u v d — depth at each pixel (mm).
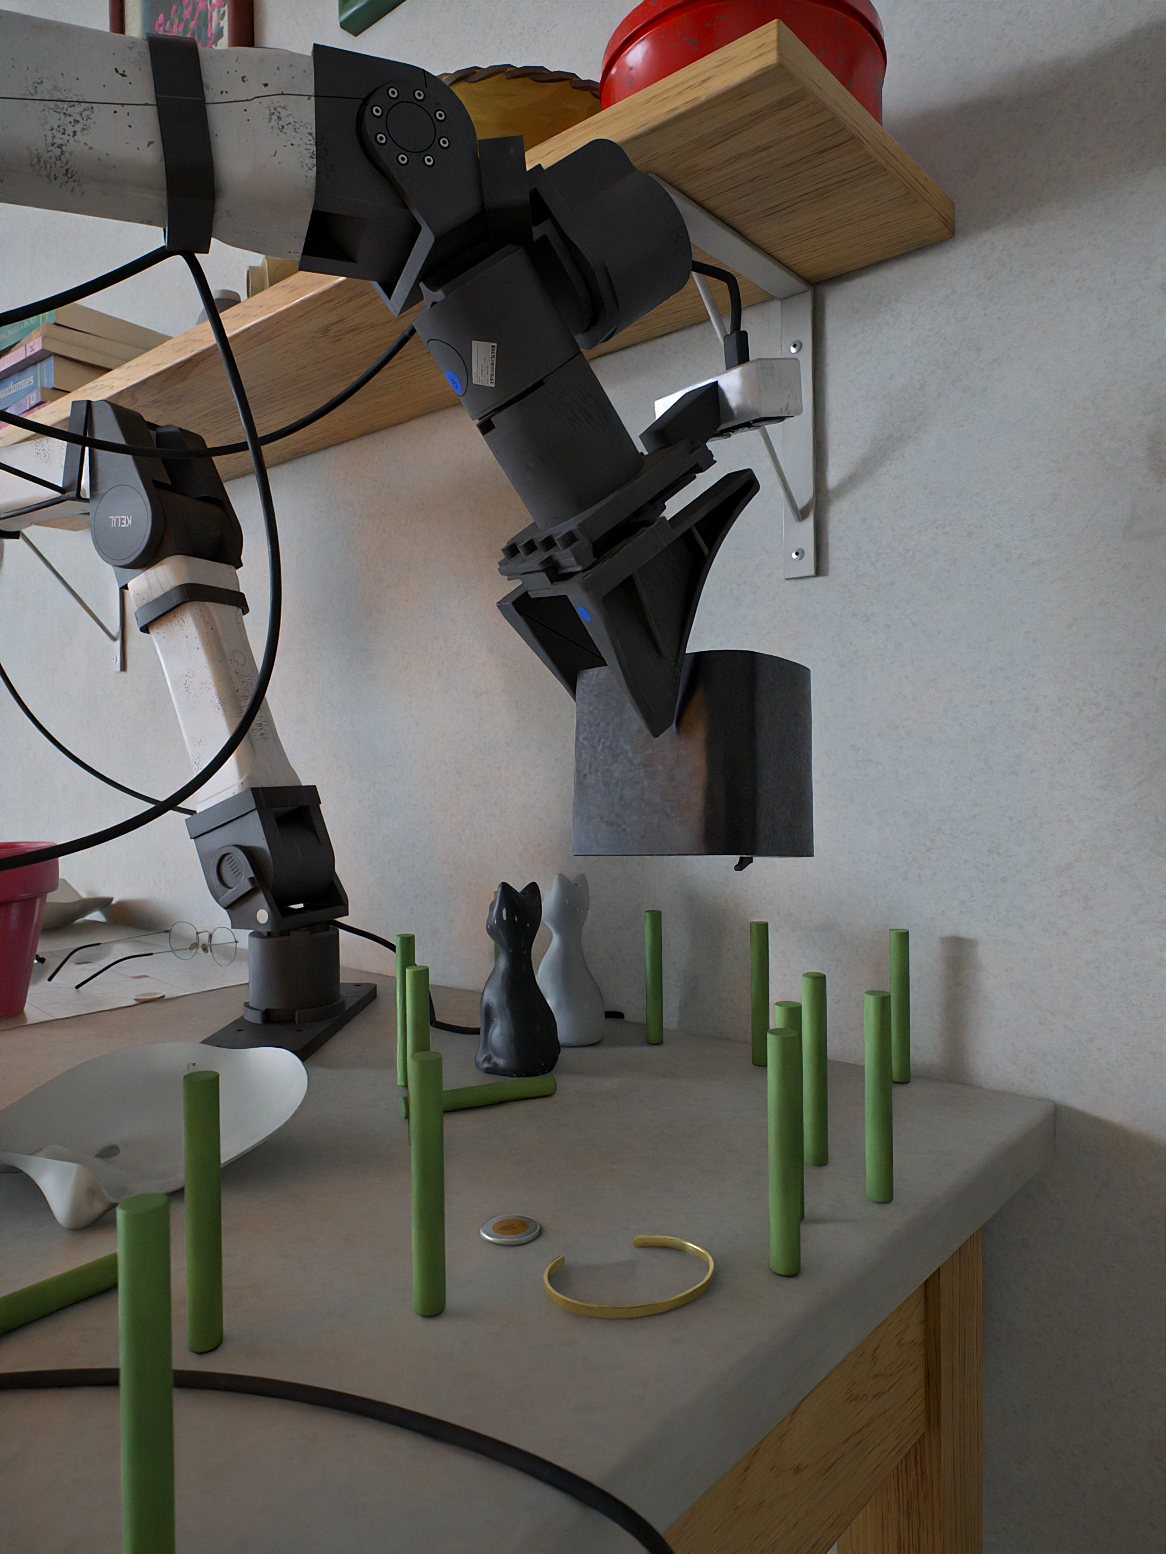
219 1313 336
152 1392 235
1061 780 565
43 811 1389
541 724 810
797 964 670
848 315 641
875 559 632
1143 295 536
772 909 681
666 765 488
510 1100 573
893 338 623
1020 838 580
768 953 637
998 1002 589
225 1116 516
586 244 443
